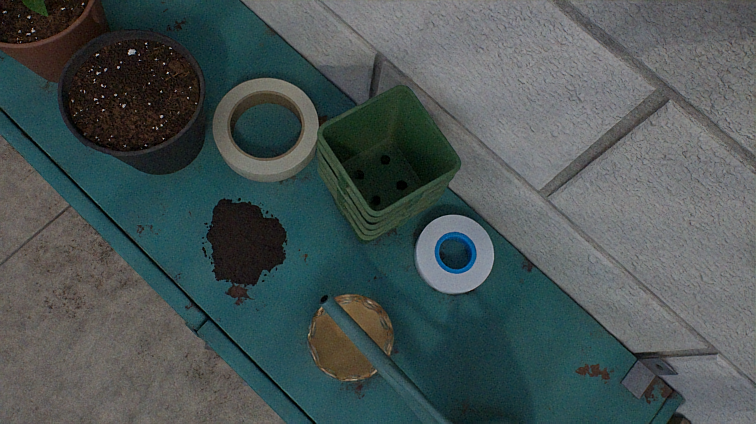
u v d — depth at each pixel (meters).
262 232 0.608
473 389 0.588
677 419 0.648
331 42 0.596
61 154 0.614
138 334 1.406
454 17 0.421
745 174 0.331
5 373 1.355
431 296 0.610
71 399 1.353
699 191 0.368
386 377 0.487
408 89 0.483
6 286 1.408
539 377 0.598
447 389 0.586
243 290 0.593
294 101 0.629
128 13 0.667
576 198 0.479
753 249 0.371
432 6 0.430
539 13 0.357
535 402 0.590
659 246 0.443
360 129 0.506
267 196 0.623
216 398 1.383
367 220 0.472
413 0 0.442
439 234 0.610
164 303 1.432
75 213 1.472
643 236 0.449
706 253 0.408
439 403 0.581
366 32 0.530
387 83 0.574
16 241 1.439
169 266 0.593
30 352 1.372
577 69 0.369
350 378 0.531
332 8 0.544
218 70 0.658
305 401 0.570
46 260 1.433
